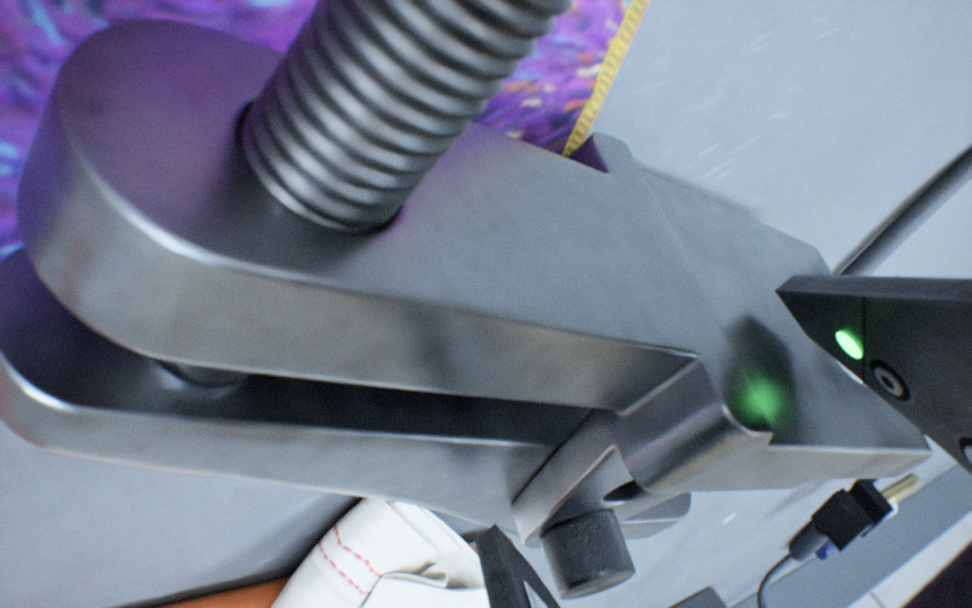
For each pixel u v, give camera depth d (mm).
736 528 431
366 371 81
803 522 553
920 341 98
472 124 100
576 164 112
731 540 449
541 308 85
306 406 99
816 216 203
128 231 59
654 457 105
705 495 341
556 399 100
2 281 82
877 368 115
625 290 99
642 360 97
